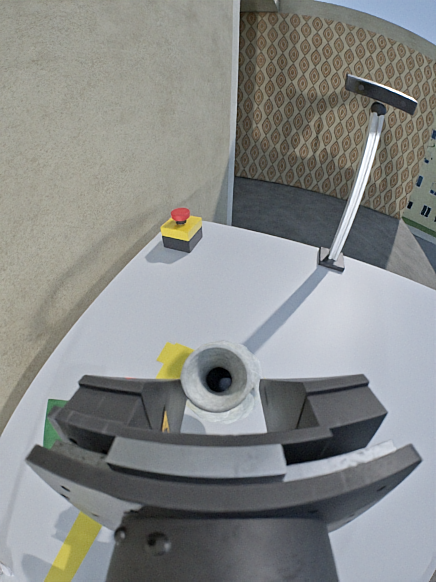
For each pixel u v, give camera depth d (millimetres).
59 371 264
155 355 297
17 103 137
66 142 262
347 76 182
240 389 100
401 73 996
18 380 273
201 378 114
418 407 216
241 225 1931
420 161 1671
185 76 469
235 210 2141
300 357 296
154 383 74
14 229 231
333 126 1940
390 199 2246
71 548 84
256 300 371
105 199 413
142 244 605
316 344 311
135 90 341
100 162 358
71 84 201
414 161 1721
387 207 2343
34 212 259
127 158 427
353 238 1883
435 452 155
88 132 295
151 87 379
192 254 455
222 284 396
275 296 378
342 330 327
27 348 295
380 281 411
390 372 266
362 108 1609
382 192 2240
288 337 320
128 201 489
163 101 446
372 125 225
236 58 708
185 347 308
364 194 2385
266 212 2133
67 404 52
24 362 288
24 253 262
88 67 205
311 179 2564
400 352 289
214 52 527
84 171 330
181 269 423
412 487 131
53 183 275
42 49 104
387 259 1680
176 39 336
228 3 375
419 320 333
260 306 362
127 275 410
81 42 151
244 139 2479
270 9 943
